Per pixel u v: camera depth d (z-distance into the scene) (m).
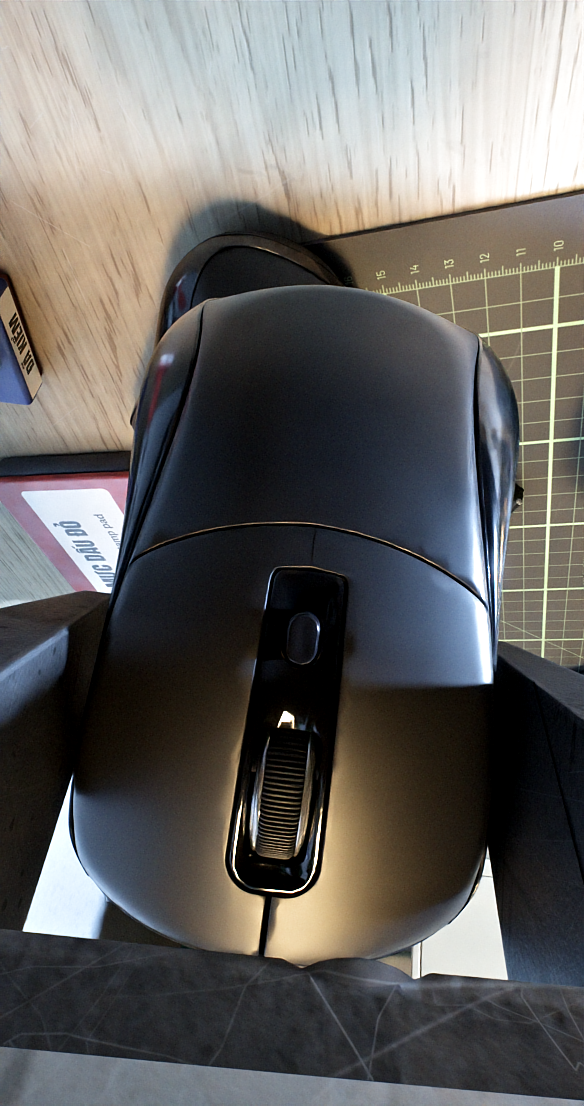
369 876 0.086
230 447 0.082
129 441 0.278
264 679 0.080
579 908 0.067
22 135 0.182
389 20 0.150
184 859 0.087
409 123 0.167
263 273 0.182
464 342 0.093
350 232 0.192
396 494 0.081
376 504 0.080
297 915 0.088
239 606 0.079
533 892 0.078
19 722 0.069
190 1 0.152
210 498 0.081
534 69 0.154
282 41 0.156
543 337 0.209
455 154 0.171
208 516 0.081
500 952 0.440
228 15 0.154
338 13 0.151
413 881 0.088
